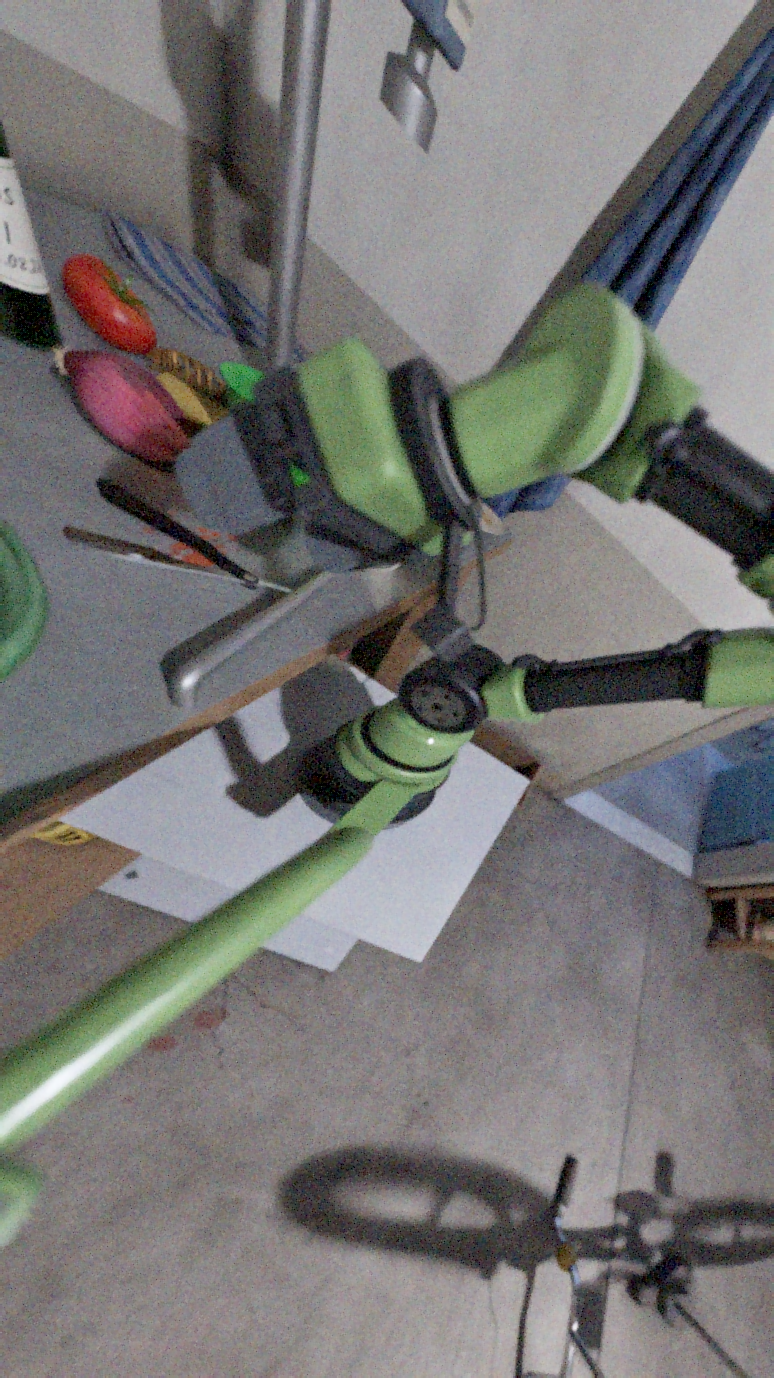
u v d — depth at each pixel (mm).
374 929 454
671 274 452
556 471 170
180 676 251
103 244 439
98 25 378
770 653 202
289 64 291
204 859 392
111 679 256
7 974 655
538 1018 1171
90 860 632
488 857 1330
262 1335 640
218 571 329
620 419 147
